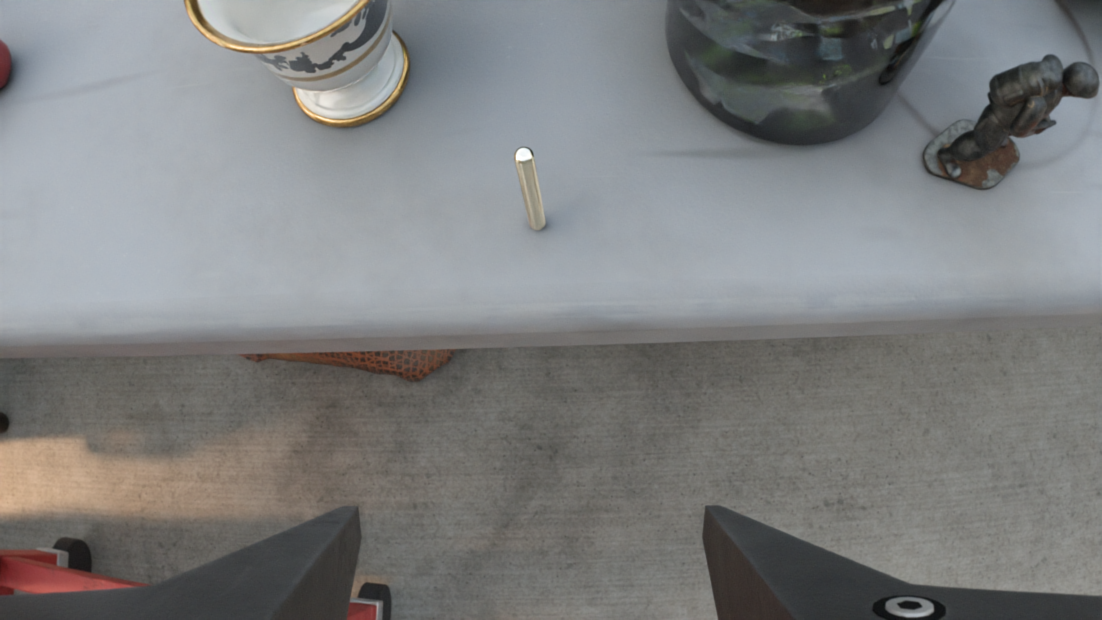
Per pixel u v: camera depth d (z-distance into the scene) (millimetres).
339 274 250
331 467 978
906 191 247
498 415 982
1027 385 954
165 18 276
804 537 931
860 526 930
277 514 968
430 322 251
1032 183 246
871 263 243
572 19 266
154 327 254
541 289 247
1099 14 259
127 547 966
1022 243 242
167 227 257
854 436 954
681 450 962
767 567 101
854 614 84
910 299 243
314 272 251
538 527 951
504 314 249
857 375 970
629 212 250
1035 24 259
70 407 1011
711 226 248
